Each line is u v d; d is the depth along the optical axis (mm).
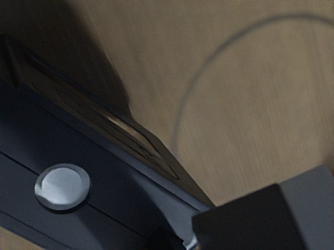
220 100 172
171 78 163
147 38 155
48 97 101
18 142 102
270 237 57
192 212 118
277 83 177
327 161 199
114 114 141
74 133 104
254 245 57
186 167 177
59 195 109
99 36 150
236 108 175
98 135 106
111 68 155
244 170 187
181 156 175
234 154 182
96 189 110
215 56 165
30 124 101
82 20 146
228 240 59
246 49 168
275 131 185
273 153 188
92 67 152
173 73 162
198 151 177
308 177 63
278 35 170
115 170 109
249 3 162
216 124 175
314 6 171
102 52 152
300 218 58
